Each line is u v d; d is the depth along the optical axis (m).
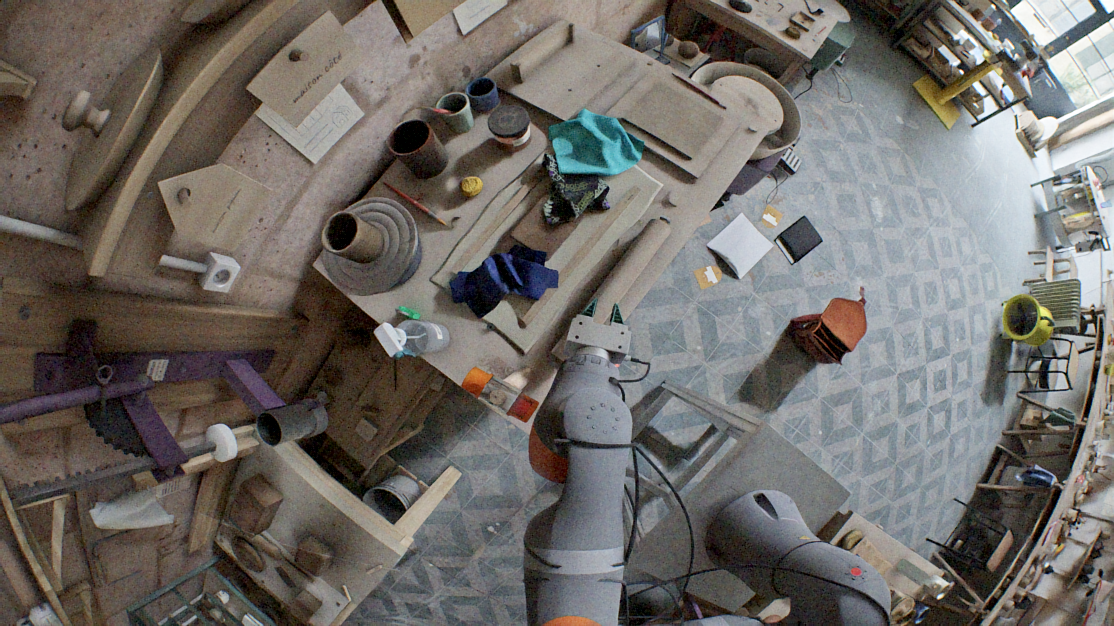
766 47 1.190
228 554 0.828
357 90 0.552
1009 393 1.627
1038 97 1.504
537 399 0.757
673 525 0.705
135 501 0.382
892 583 0.736
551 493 1.600
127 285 0.325
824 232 1.682
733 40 1.503
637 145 0.785
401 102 0.680
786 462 0.714
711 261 1.667
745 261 1.638
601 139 0.750
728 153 0.792
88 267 0.147
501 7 0.642
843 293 1.663
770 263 1.669
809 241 1.664
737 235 1.656
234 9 0.153
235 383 0.605
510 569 1.571
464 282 0.759
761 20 1.088
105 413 0.232
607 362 0.565
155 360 0.408
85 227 0.150
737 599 0.690
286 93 0.243
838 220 1.687
